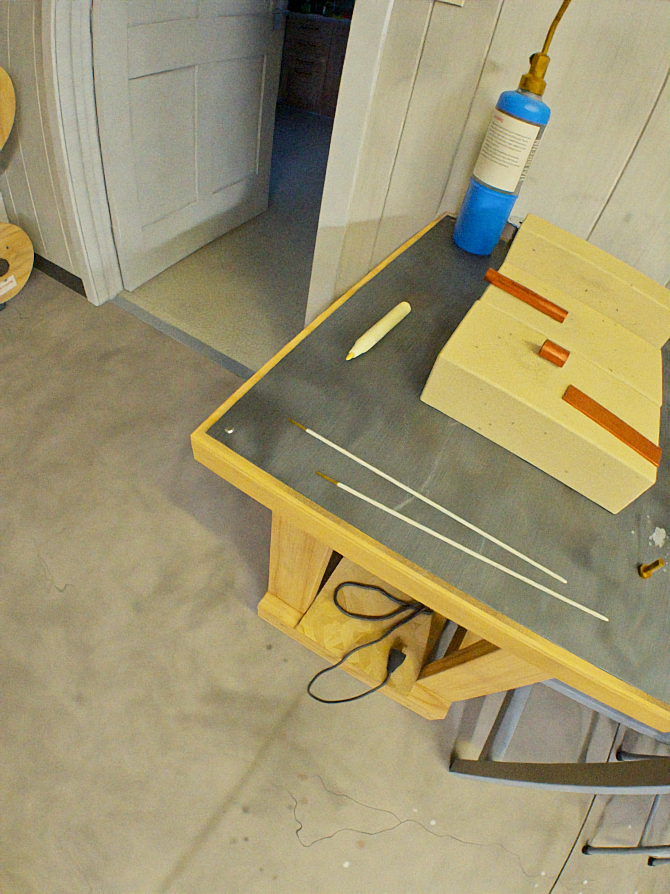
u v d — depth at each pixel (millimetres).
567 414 372
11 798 670
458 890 716
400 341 486
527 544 365
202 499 1208
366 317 501
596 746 949
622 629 329
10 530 1046
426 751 918
